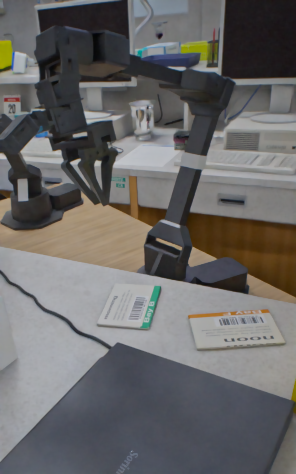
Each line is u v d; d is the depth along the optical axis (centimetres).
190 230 239.1
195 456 47.7
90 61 60.4
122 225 136.9
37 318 77.2
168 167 170.5
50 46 57.8
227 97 77.9
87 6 188.8
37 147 204.2
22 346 71.1
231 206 162.7
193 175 84.8
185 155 85.6
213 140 195.2
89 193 69.5
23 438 52.3
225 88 76.8
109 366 60.8
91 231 135.5
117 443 50.1
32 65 278.4
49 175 196.7
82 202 154.0
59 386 62.8
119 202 188.4
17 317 78.0
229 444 48.6
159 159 179.8
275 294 98.9
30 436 52.1
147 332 71.0
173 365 59.8
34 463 49.0
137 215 184.8
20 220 144.0
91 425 52.6
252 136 170.8
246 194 157.9
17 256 97.5
